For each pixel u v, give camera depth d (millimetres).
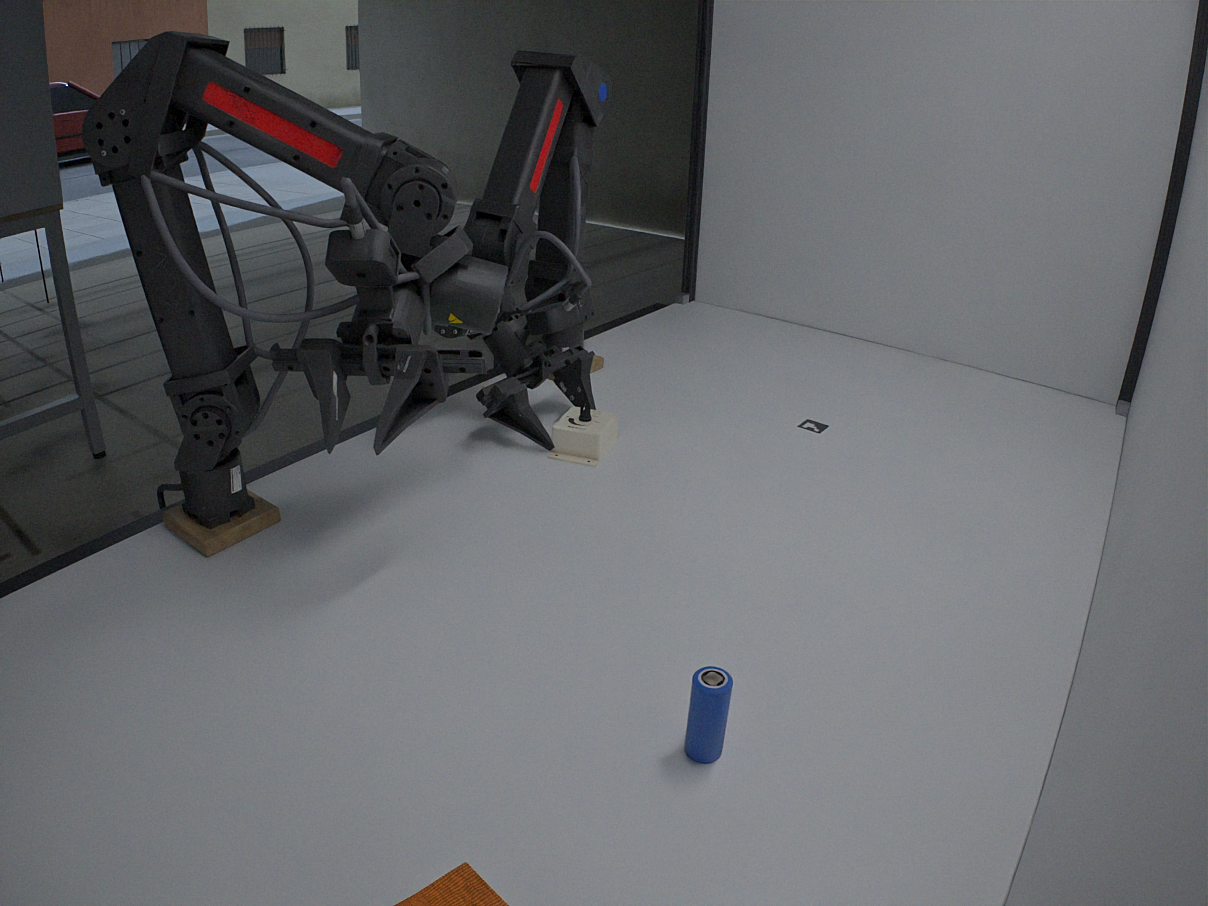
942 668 613
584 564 734
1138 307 1063
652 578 717
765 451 951
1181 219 860
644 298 4102
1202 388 360
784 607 684
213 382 673
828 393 1120
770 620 667
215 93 574
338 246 562
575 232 986
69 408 2257
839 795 501
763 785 510
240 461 743
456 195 657
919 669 613
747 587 709
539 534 776
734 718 565
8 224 1939
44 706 527
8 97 1809
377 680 587
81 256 4997
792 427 1014
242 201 598
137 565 697
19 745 489
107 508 2124
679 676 604
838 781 512
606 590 700
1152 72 937
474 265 676
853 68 1187
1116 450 987
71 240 5511
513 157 920
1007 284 1169
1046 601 692
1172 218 977
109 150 564
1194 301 503
